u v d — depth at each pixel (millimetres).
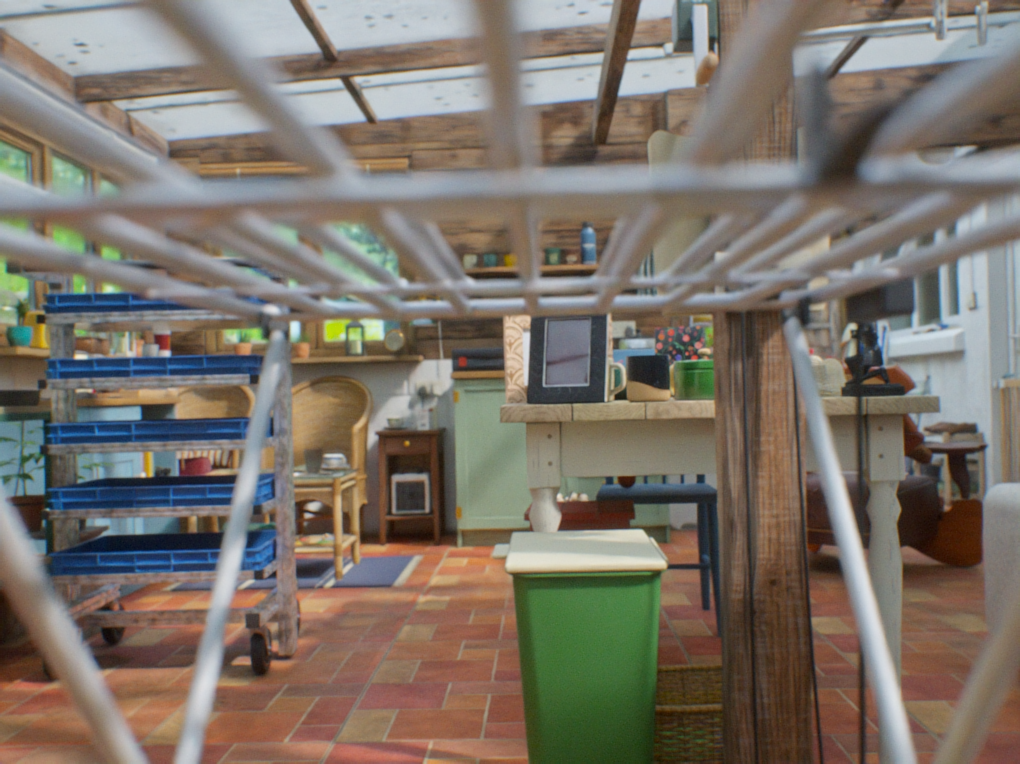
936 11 1565
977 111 286
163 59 4335
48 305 2780
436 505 5129
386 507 5503
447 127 5508
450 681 2690
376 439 5507
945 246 626
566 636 1556
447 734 2271
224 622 765
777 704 1510
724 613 1582
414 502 5247
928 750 2100
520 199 317
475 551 4882
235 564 797
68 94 4369
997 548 2759
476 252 5500
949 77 5391
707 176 315
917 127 317
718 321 1570
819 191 315
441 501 5430
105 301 2792
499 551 1699
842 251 621
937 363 6925
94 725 512
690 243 1654
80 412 3682
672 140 1661
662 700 2247
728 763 1579
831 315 8762
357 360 5353
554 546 1714
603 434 2005
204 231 591
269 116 275
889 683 708
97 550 3086
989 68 265
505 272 5348
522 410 1935
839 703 2423
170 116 5146
